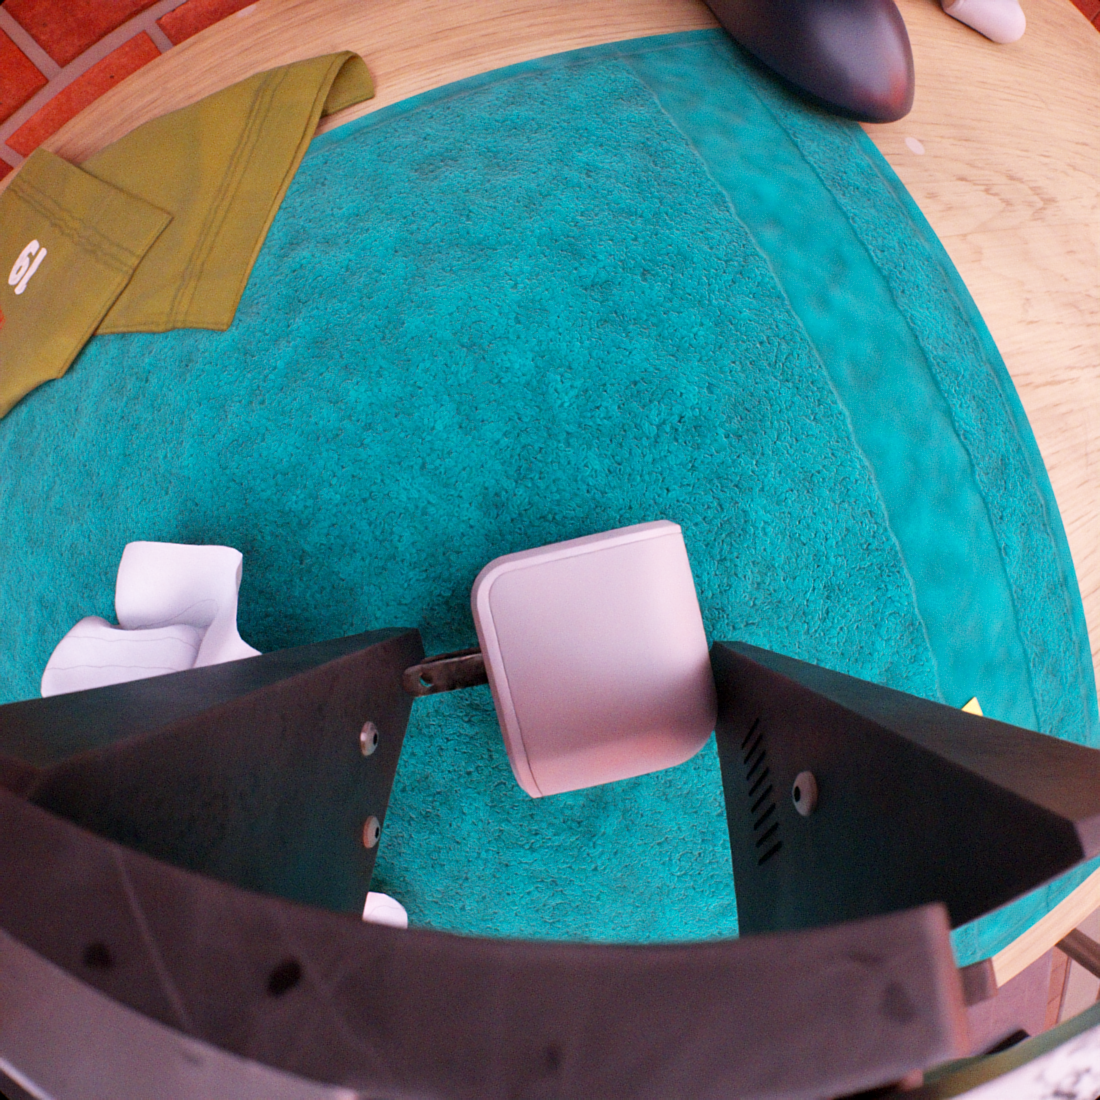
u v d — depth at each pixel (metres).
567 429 0.129
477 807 0.125
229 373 0.132
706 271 0.130
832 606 0.125
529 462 0.129
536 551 0.098
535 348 0.130
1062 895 0.116
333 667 0.073
